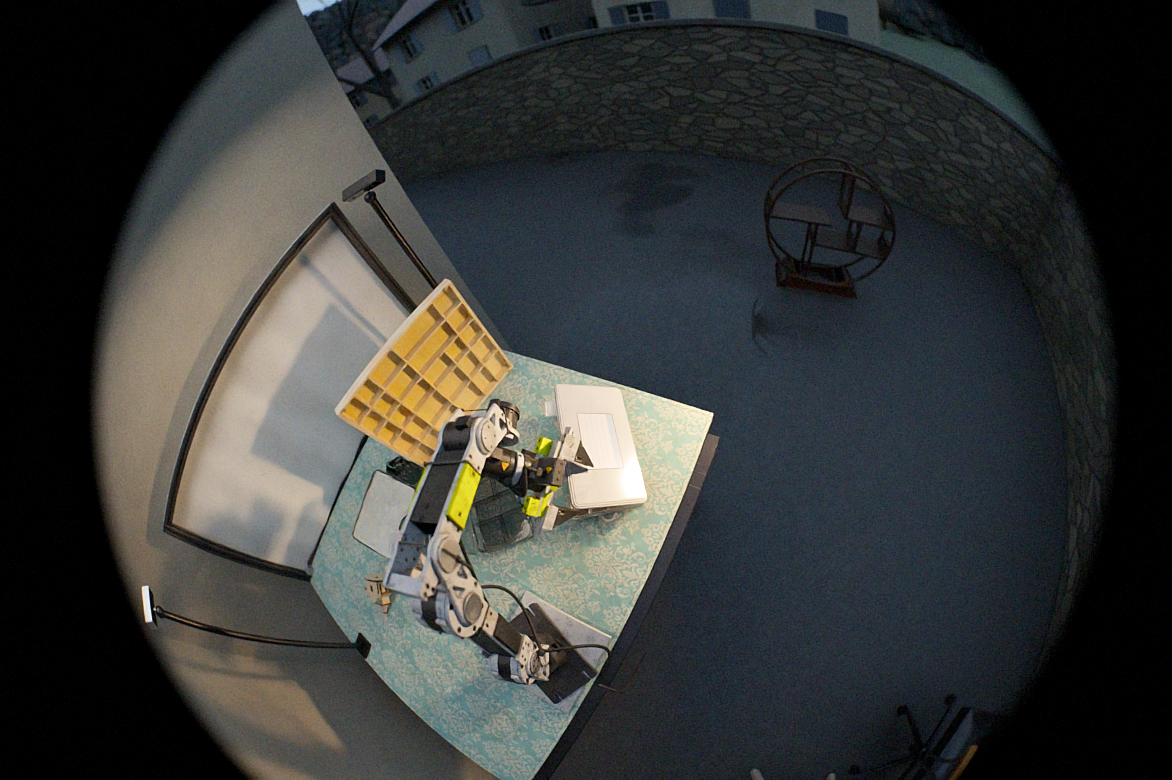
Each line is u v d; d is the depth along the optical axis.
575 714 0.530
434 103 3.344
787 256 1.899
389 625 0.692
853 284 1.763
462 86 2.998
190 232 0.305
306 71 0.362
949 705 0.489
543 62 2.492
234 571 0.595
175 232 0.251
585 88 2.705
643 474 0.762
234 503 0.554
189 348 0.417
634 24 1.807
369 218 0.868
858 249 1.491
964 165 1.232
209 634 0.392
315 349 0.776
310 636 0.914
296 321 0.686
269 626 0.709
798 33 1.283
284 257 0.562
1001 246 1.441
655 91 2.482
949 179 1.477
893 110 1.379
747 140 2.554
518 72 2.680
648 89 2.488
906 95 1.159
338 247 0.740
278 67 0.263
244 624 0.586
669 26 1.743
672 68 2.170
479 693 0.577
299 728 0.457
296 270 0.639
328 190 0.687
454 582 0.343
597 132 3.218
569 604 0.657
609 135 3.202
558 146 3.599
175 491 0.328
